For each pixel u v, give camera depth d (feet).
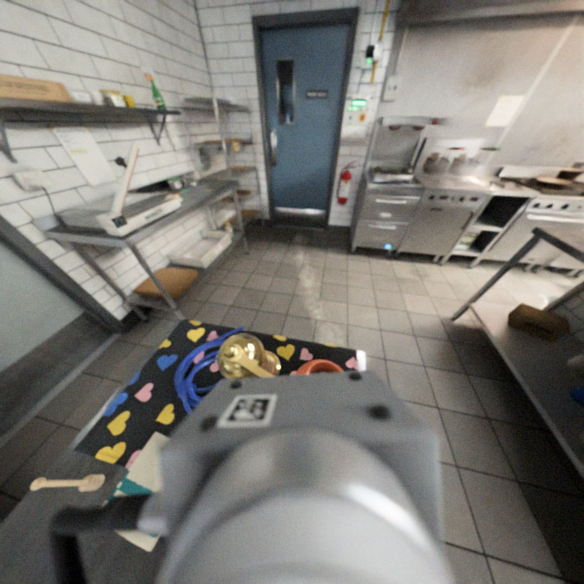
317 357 1.599
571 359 3.829
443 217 6.565
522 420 3.782
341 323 5.609
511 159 6.908
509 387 4.256
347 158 7.903
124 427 1.235
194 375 1.490
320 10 5.547
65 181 3.709
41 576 0.831
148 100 5.007
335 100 6.949
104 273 4.324
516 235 6.487
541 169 6.744
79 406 3.947
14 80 2.551
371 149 7.219
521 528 2.772
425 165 7.131
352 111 6.699
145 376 1.483
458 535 2.724
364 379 0.286
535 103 5.924
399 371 4.524
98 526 0.196
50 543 0.196
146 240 5.540
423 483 0.174
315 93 6.921
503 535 2.725
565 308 4.627
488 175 7.307
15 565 0.851
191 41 6.021
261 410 0.226
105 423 1.251
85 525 0.198
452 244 7.143
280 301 6.289
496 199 7.053
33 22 3.073
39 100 2.765
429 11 5.046
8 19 2.853
